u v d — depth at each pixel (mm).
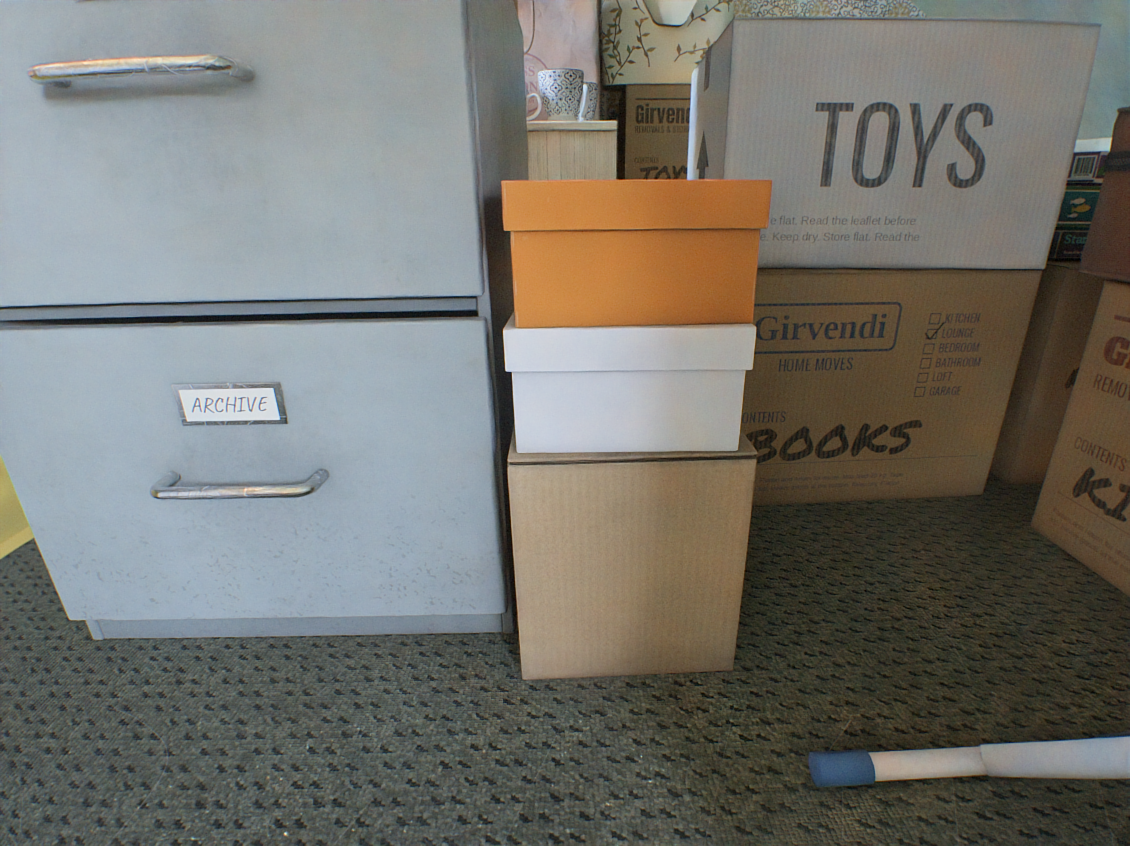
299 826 447
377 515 565
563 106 1254
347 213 463
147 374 506
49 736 518
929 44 692
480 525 573
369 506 561
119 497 549
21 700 555
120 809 456
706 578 550
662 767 494
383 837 440
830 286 786
